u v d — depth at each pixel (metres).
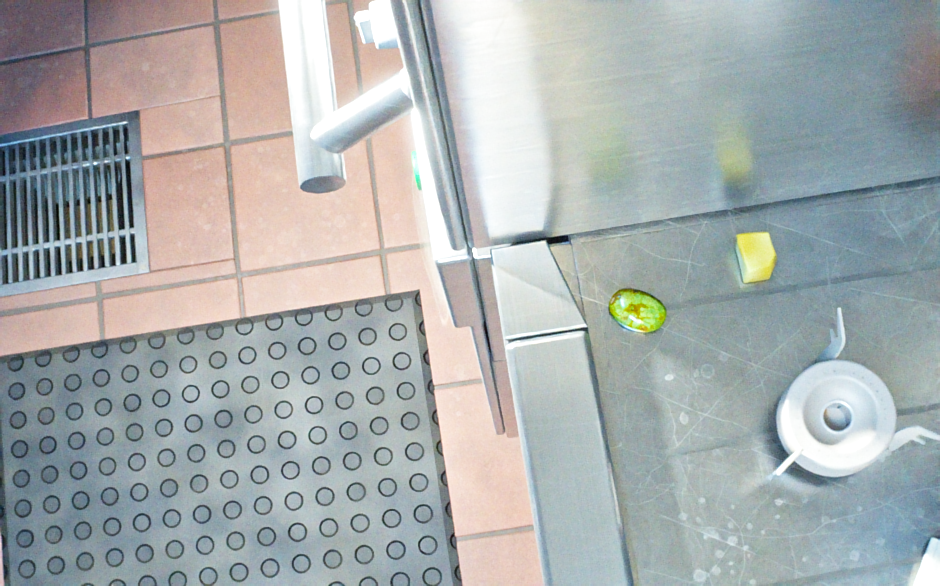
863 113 0.648
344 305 1.685
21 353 1.699
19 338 1.708
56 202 1.884
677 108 0.608
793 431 0.690
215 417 1.650
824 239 0.768
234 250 1.727
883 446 0.684
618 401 0.747
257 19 1.830
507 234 0.755
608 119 0.609
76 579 1.598
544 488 0.717
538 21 0.503
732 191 0.739
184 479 1.628
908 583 0.703
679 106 0.606
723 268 0.767
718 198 0.747
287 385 1.656
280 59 1.807
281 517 1.604
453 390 1.645
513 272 0.757
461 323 0.939
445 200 0.685
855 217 0.771
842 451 0.685
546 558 0.706
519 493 1.599
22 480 1.642
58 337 1.704
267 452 1.631
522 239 0.768
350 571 1.578
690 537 0.721
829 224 0.771
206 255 1.724
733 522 0.721
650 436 0.740
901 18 0.544
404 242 1.710
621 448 0.739
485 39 0.511
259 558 1.591
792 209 0.776
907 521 0.714
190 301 1.707
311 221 1.729
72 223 1.754
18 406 1.673
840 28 0.546
